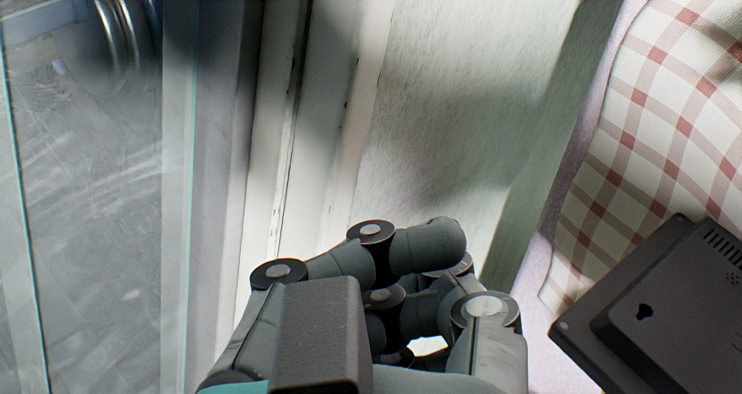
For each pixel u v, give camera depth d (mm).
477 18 547
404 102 543
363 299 244
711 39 518
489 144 679
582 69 729
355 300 158
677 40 536
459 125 620
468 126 632
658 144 573
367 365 158
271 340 199
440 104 579
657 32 545
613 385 478
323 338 147
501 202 776
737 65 511
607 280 527
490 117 650
